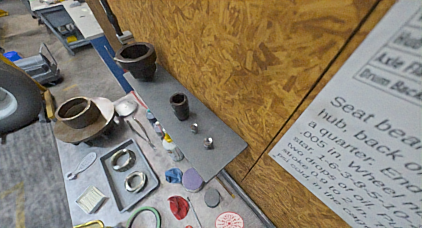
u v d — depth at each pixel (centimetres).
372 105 14.3
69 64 310.5
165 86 54.2
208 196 62.0
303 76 18.3
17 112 195.4
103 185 74.6
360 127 16.1
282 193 38.9
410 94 12.0
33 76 244.4
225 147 38.4
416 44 10.5
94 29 182.5
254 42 21.1
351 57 13.6
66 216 143.5
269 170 37.8
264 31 19.1
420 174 14.3
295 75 19.0
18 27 450.6
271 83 22.6
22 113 198.5
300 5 14.7
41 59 241.0
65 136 76.9
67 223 140.0
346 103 16.0
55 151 187.1
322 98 17.6
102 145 88.6
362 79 13.9
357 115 15.7
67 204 149.8
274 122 26.8
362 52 12.9
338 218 27.1
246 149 41.7
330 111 17.7
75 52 340.8
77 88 261.3
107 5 60.5
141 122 97.9
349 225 25.9
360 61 13.3
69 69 299.1
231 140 39.6
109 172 77.9
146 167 78.9
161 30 43.4
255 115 30.1
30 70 238.6
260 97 26.2
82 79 276.8
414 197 15.7
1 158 184.4
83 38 334.4
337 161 20.6
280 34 17.7
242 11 20.0
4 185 164.1
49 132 205.6
